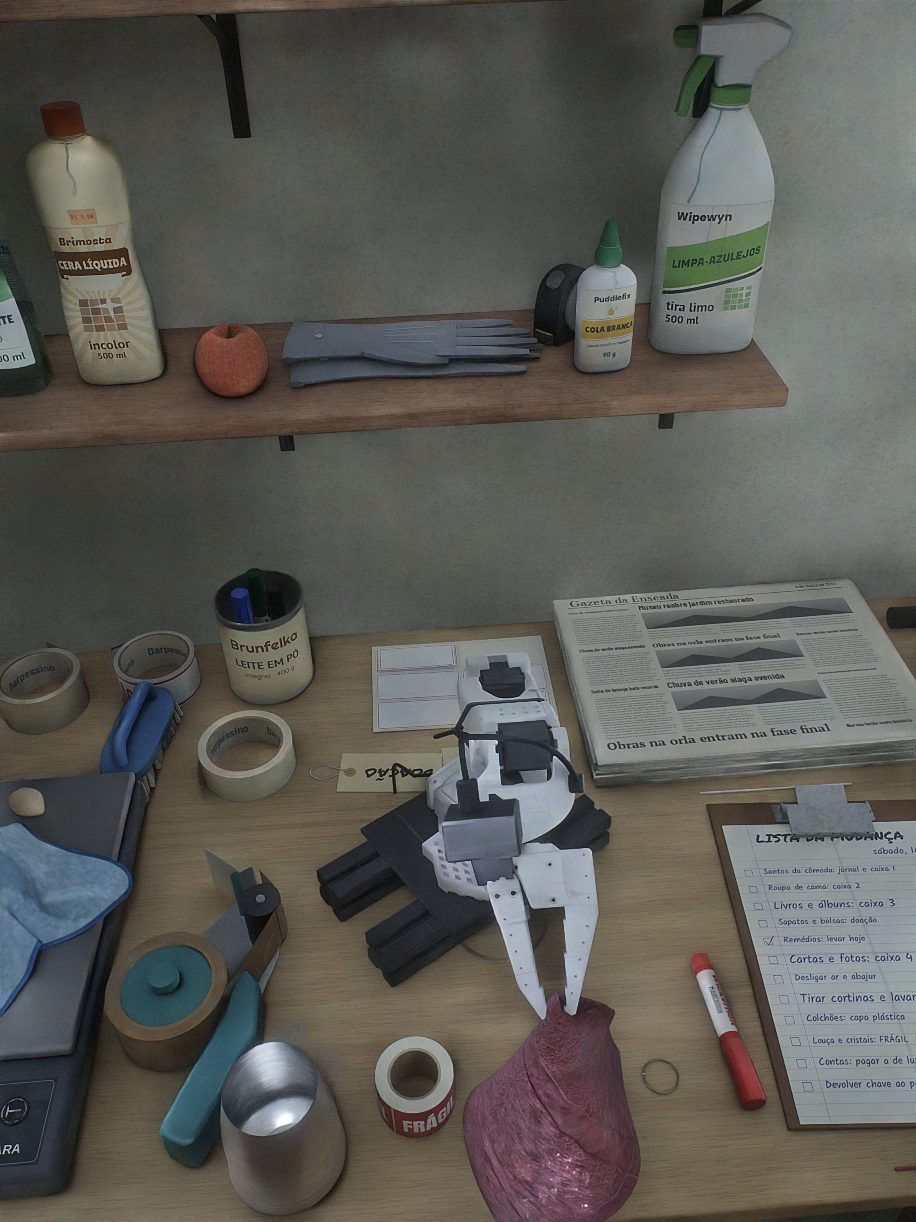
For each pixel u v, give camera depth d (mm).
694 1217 765
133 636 1318
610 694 1141
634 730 1097
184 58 917
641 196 1023
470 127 971
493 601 1328
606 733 1094
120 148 959
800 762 1086
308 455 1175
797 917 953
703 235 910
